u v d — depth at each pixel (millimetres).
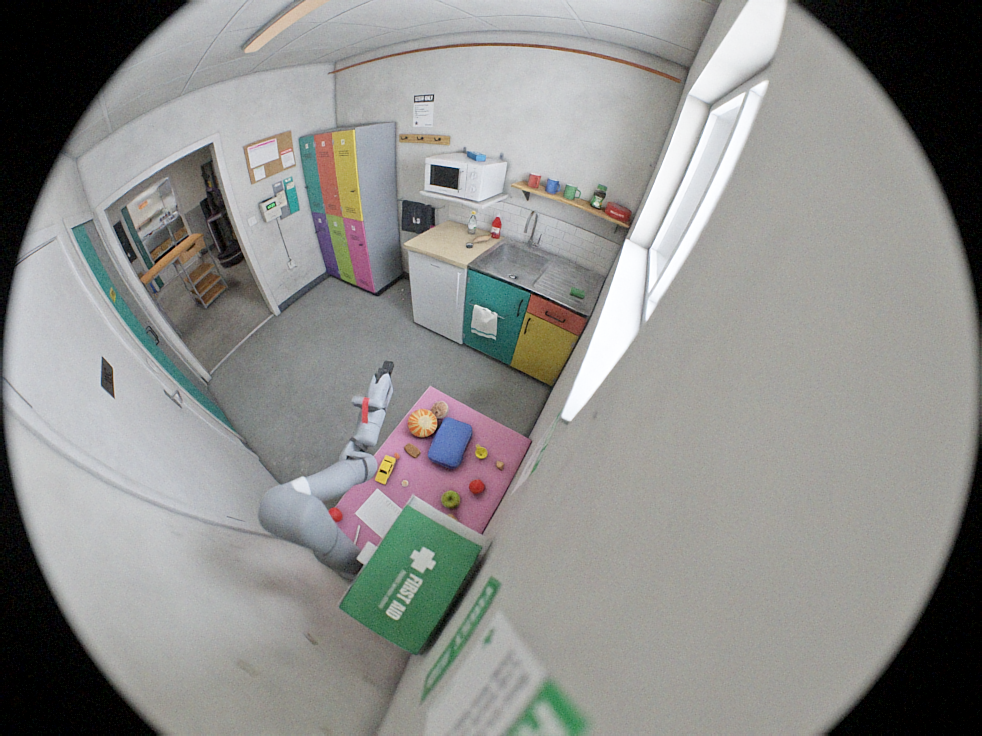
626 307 738
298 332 2360
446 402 1307
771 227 73
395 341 2439
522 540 312
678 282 206
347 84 1284
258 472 1315
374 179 1816
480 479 1114
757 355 74
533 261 2018
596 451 238
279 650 232
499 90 1146
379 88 1301
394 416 2013
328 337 2370
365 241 2180
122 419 275
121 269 591
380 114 1519
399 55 1013
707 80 280
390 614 375
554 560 175
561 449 422
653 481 115
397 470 1084
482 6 436
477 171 1392
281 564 579
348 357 2267
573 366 1126
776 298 67
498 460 1174
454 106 1335
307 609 451
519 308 1785
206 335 2160
